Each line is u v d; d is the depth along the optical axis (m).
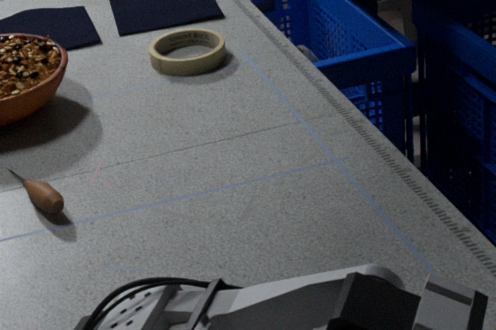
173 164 0.974
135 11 1.337
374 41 1.708
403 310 0.369
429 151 1.896
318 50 2.004
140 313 0.434
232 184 0.925
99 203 0.933
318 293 0.403
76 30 1.315
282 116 1.025
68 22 1.347
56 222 0.916
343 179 0.903
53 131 1.077
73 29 1.320
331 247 0.816
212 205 0.899
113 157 1.006
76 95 1.147
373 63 1.593
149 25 1.291
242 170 0.944
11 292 0.832
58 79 1.080
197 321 0.417
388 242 0.810
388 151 0.932
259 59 1.153
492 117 1.626
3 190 0.983
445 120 1.804
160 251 0.850
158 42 1.199
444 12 1.789
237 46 1.195
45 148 1.046
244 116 1.038
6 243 0.899
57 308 0.803
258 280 0.794
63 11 1.386
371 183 0.890
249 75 1.121
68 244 0.881
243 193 0.909
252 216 0.874
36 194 0.927
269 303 0.411
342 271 0.399
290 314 0.410
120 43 1.260
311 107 1.032
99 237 0.883
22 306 0.813
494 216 1.695
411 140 1.669
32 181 0.958
